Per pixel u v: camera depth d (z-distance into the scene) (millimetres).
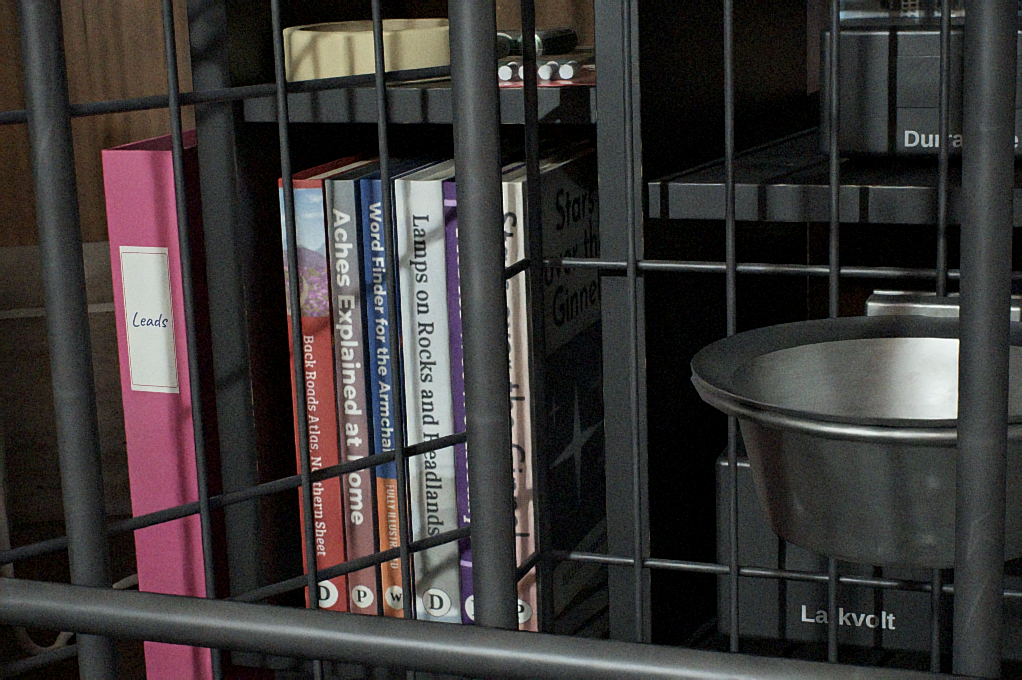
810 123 974
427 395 865
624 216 795
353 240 859
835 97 726
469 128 152
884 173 793
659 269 771
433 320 856
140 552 916
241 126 852
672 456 855
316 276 869
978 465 144
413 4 1027
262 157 873
